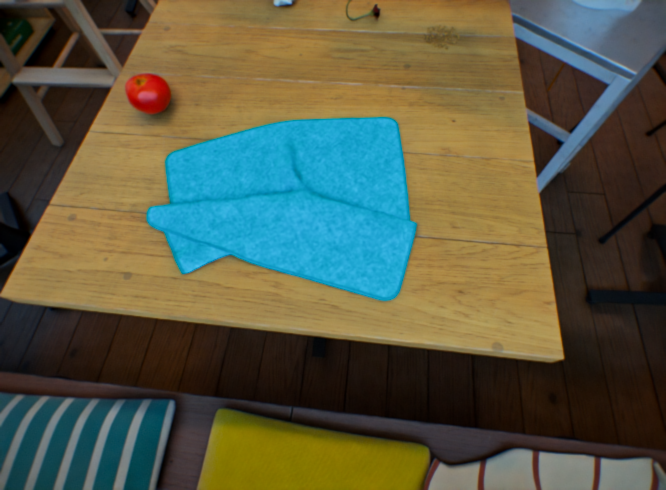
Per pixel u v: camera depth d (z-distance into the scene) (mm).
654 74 1622
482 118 563
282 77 621
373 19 681
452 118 565
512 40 640
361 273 455
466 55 628
